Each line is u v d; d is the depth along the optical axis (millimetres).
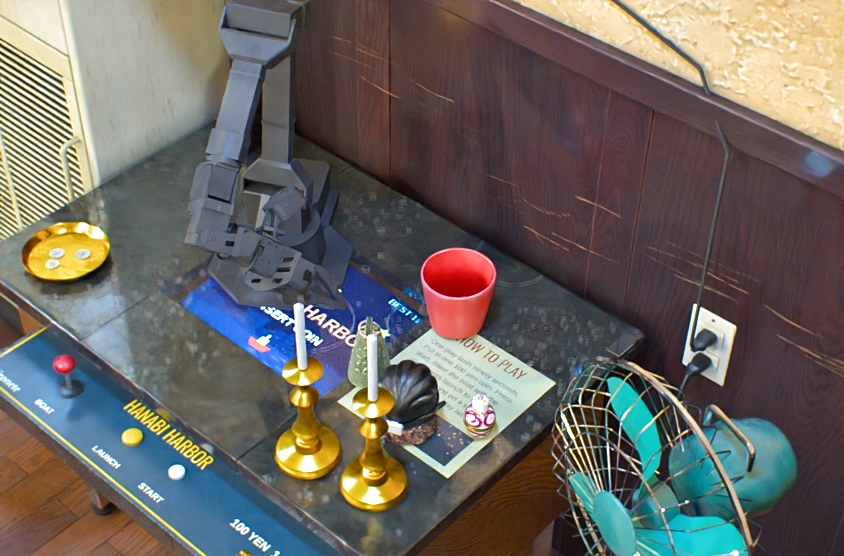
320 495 1758
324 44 2184
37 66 2204
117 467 1894
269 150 1952
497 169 2052
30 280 2051
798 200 1695
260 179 1973
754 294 1826
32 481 2562
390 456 1809
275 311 2062
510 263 2102
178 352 1944
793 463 1431
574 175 1945
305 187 1961
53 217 2161
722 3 1631
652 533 1397
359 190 2228
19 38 2162
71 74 2109
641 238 1918
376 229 2156
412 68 2067
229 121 1771
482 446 1825
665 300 1949
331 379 1964
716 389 1971
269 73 1890
